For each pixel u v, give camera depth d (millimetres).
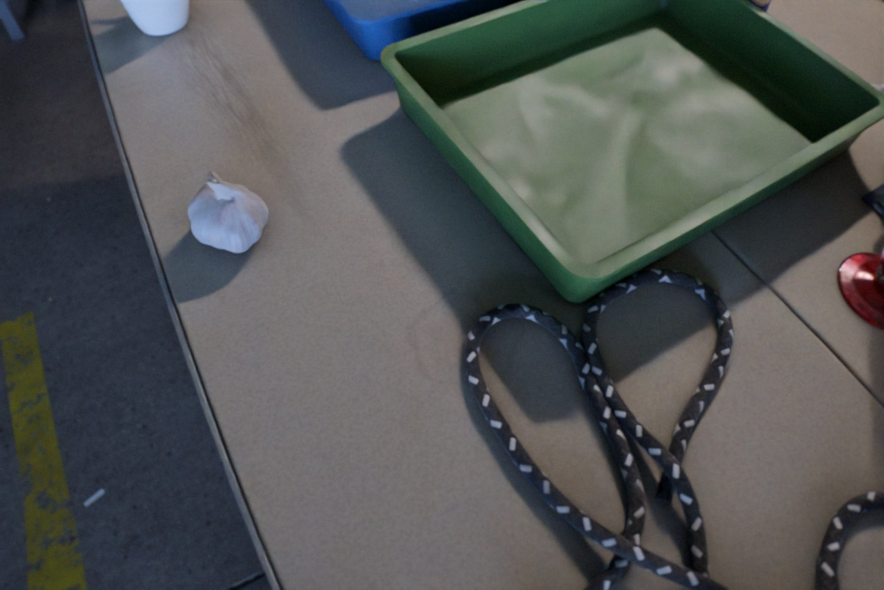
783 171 480
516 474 387
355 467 386
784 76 623
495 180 464
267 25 684
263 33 674
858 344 451
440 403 415
